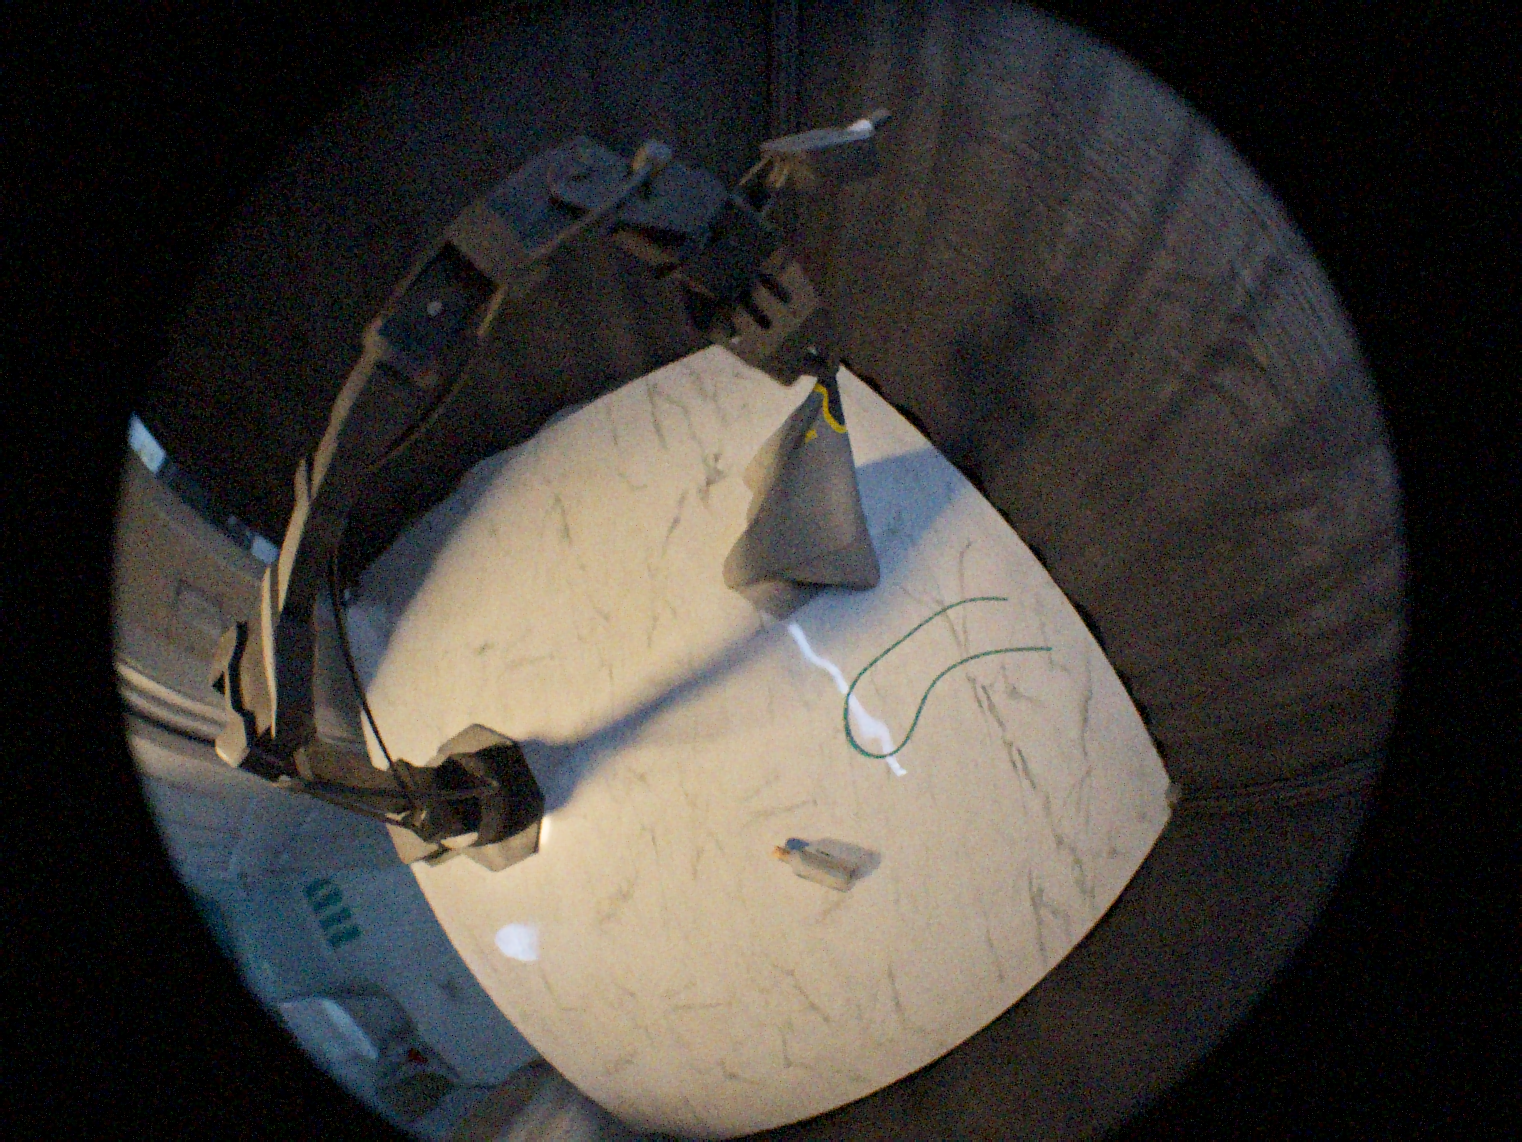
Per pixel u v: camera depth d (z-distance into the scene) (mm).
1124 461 343
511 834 411
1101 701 471
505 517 599
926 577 550
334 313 230
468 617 534
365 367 89
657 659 512
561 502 605
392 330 87
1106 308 255
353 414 89
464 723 474
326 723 400
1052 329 336
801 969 357
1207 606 292
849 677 501
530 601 543
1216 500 236
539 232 98
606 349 634
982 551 565
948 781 447
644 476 618
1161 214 110
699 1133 194
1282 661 179
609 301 544
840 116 297
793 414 319
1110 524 406
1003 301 363
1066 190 179
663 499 601
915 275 454
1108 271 221
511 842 406
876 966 354
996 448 550
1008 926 357
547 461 639
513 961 337
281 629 93
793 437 319
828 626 526
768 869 414
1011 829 415
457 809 348
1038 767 444
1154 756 425
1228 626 262
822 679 501
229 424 159
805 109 307
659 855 420
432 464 562
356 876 884
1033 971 315
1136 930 254
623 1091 239
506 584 553
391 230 204
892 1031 302
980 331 430
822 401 284
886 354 634
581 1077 244
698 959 364
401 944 787
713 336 178
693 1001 335
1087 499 428
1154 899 272
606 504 600
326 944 591
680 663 510
